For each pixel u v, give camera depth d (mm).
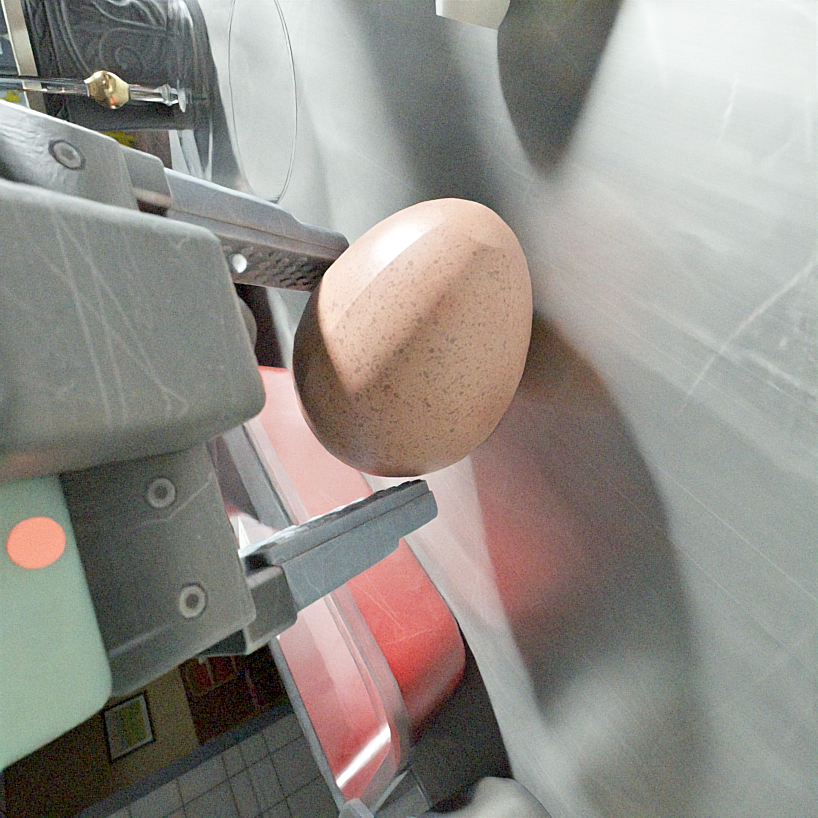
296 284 135
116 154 75
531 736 176
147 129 334
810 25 72
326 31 185
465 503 178
